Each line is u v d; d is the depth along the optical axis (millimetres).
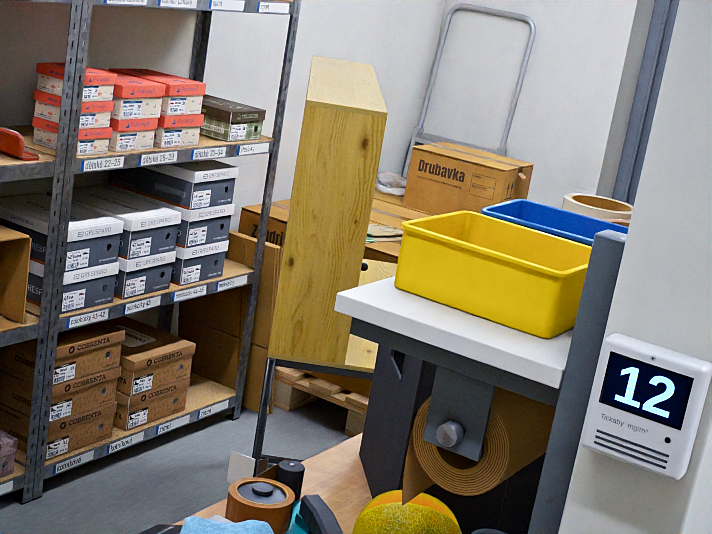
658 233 933
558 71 5384
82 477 3716
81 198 3736
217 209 3924
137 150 3526
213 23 4248
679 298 932
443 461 1157
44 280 3311
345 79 3205
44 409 3456
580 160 5389
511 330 1106
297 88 4801
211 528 1544
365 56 5166
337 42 4952
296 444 4221
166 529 1679
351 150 2748
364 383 4362
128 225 3592
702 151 906
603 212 1486
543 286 1086
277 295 2835
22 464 3524
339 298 1130
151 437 3938
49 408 3473
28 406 3547
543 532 1056
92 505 3557
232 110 3887
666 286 936
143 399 3875
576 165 5403
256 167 4714
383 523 1620
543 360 1037
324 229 2795
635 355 932
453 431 1112
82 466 3787
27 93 3603
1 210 3494
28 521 3403
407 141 5692
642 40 5344
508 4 5463
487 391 1105
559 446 1036
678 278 930
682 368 913
